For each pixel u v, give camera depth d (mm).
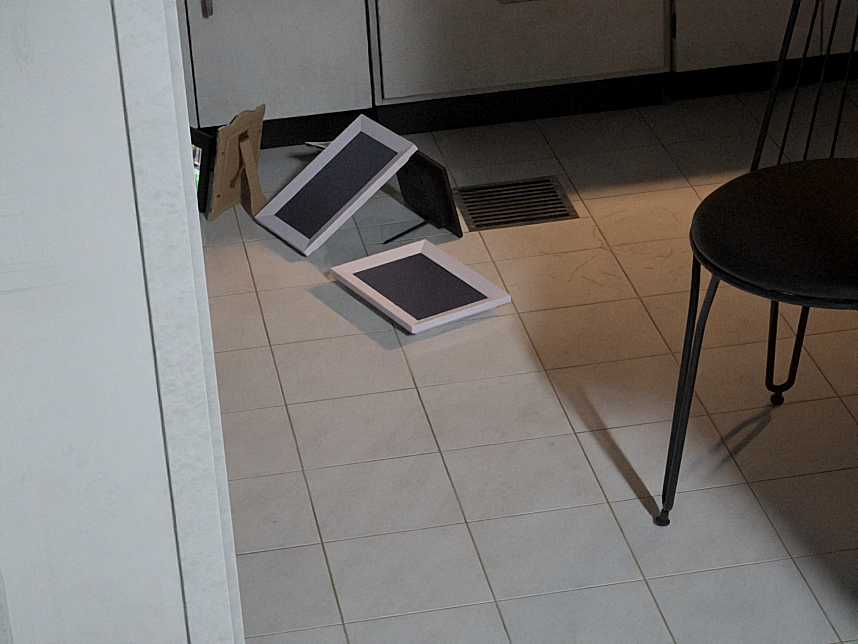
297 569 3325
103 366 2075
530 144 4624
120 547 2157
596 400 3709
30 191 1992
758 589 3221
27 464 2103
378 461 3578
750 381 3737
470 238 4259
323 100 4585
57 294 2037
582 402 3705
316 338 3945
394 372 3825
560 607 3208
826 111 4694
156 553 2166
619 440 3596
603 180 4454
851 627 3132
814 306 3014
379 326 3971
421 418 3687
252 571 3327
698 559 3295
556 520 3404
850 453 3526
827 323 3897
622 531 3370
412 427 3664
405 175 4318
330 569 3321
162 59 1957
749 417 3637
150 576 2176
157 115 1977
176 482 2132
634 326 3923
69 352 2063
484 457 3571
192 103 4540
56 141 1977
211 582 2184
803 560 3279
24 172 1984
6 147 1971
